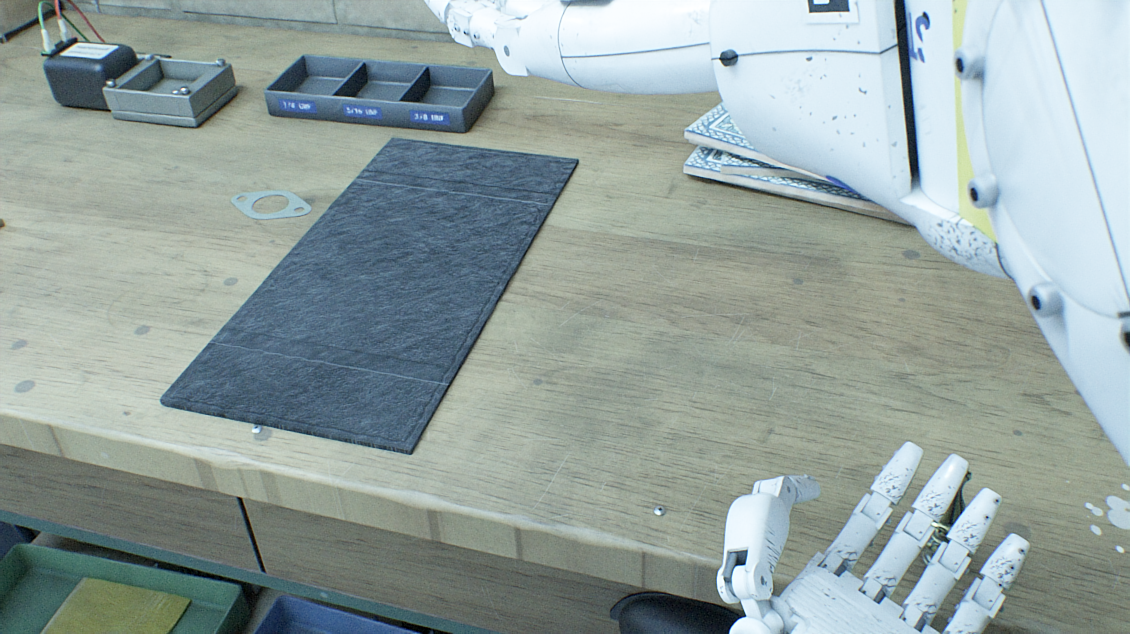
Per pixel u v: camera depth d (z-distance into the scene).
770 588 0.425
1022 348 0.715
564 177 0.919
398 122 1.013
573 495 0.628
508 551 0.633
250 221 0.895
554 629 0.733
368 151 0.984
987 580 0.475
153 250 0.866
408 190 0.914
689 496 0.623
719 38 0.263
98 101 1.066
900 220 0.843
